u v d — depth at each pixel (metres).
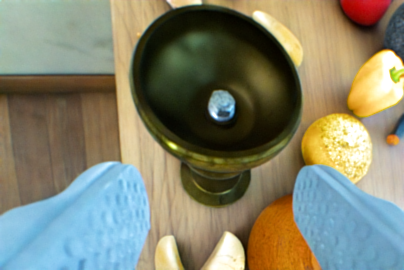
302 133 0.190
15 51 0.365
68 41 0.373
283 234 0.154
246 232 0.185
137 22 0.138
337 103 0.198
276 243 0.156
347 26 0.193
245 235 0.185
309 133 0.173
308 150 0.175
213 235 0.177
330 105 0.196
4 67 0.391
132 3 0.135
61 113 0.500
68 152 0.518
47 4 0.301
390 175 0.226
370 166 0.216
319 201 0.056
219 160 0.072
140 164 0.153
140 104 0.061
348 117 0.169
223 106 0.080
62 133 0.507
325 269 0.055
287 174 0.190
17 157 0.479
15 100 0.460
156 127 0.064
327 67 0.191
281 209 0.163
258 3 0.164
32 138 0.485
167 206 0.163
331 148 0.166
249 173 0.174
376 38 0.205
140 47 0.059
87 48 0.398
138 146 0.151
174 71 0.075
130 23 0.137
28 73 0.421
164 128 0.064
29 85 0.445
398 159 0.228
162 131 0.064
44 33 0.346
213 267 0.157
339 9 0.188
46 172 0.506
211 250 0.177
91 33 0.369
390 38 0.182
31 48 0.368
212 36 0.074
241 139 0.094
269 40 0.072
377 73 0.147
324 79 0.191
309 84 0.187
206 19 0.067
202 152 0.069
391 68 0.152
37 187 0.503
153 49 0.064
